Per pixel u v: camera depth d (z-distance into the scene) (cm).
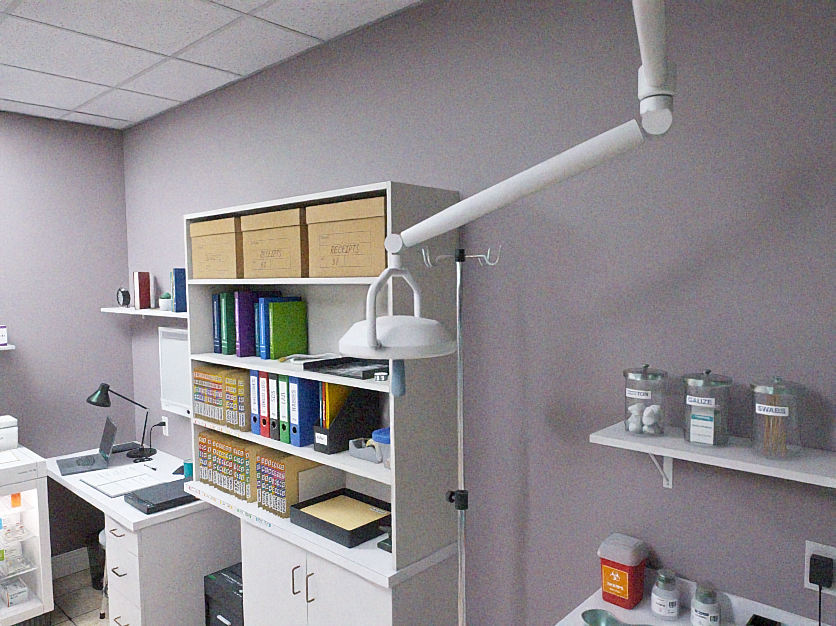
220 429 263.6
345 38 243.8
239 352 265.3
